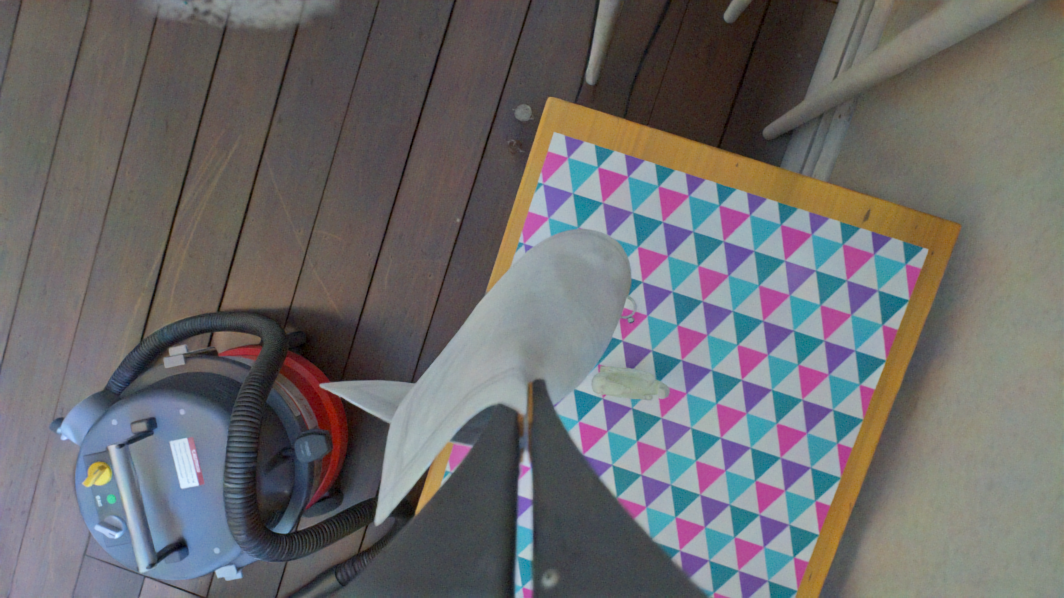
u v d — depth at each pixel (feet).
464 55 3.371
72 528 3.741
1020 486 1.266
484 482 0.342
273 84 3.459
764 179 1.526
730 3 3.254
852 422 1.550
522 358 0.479
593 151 1.548
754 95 3.278
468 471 0.351
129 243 3.585
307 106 3.455
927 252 1.508
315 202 3.491
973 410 1.460
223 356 3.012
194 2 3.451
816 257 1.528
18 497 3.751
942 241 1.506
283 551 2.575
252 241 3.532
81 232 3.601
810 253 1.528
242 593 3.692
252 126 3.486
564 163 1.555
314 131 3.463
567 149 1.552
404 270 3.480
